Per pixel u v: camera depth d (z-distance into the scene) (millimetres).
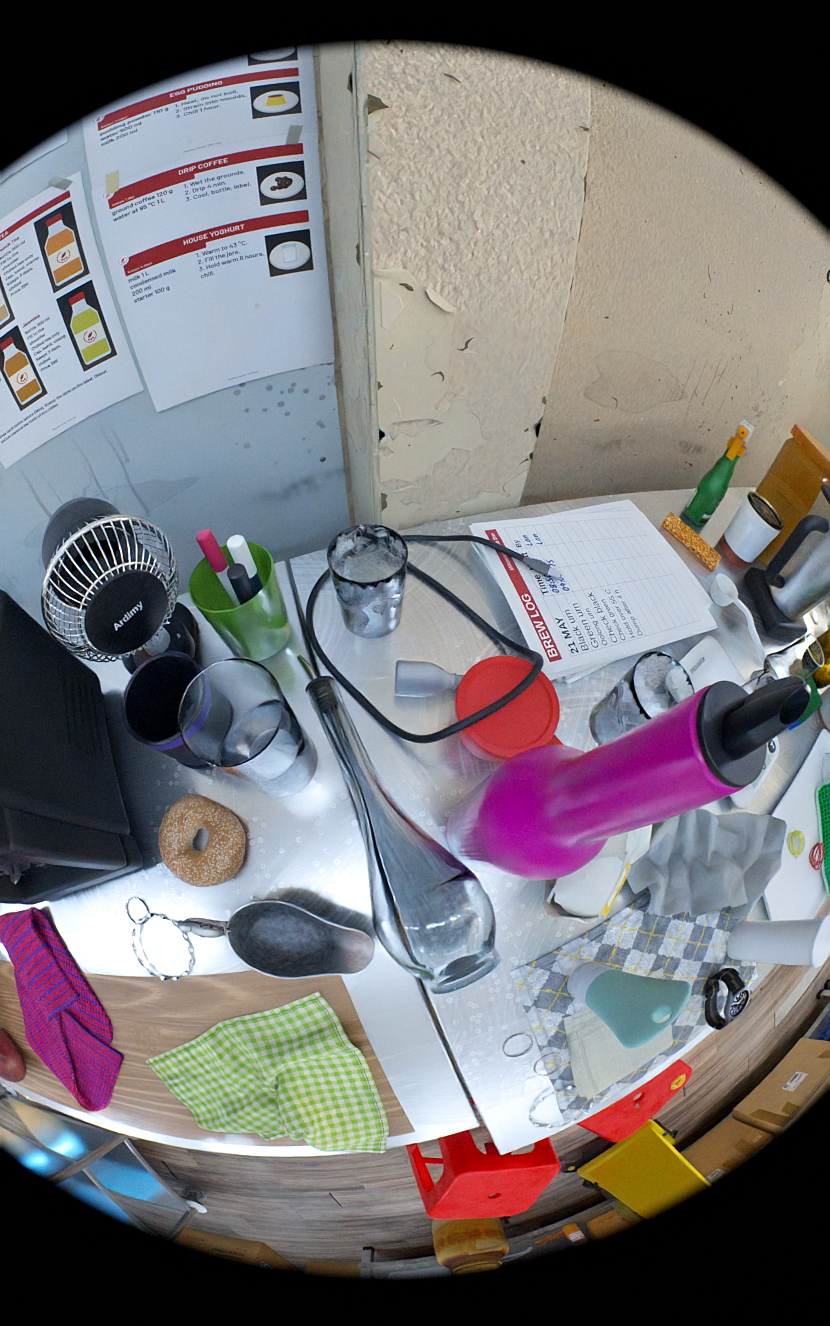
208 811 314
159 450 388
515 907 289
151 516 465
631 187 133
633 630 389
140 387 305
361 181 128
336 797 342
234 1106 169
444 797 340
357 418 395
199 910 288
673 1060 165
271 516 553
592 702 377
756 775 62
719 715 70
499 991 250
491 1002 245
